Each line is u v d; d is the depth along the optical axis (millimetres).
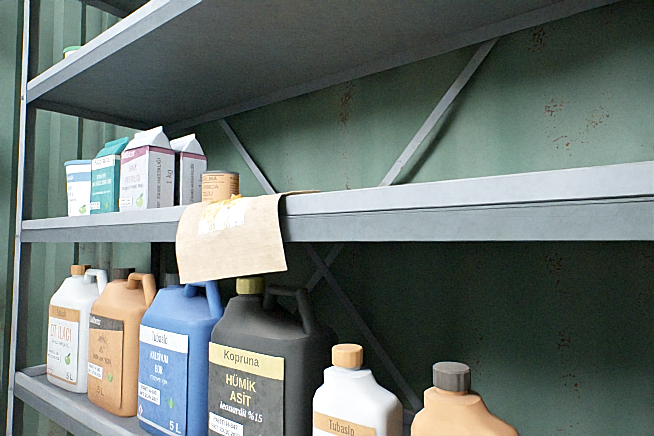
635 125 656
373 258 938
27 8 1133
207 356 733
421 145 900
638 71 657
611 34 681
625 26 670
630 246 653
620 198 308
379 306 923
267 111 1203
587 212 318
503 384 758
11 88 1531
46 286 1606
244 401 615
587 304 701
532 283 754
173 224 665
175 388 729
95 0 1287
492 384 770
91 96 1143
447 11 723
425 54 841
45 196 1617
